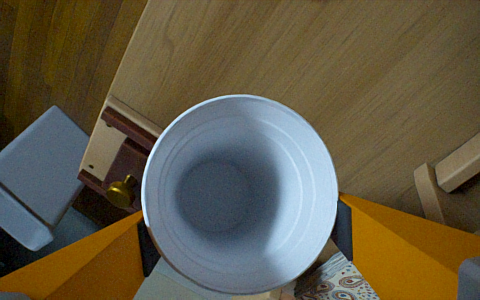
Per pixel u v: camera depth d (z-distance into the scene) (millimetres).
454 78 301
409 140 351
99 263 99
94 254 98
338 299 501
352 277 459
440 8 270
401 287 91
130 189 424
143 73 385
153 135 415
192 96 388
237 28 329
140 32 356
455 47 285
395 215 114
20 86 1613
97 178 492
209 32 338
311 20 307
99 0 1243
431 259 74
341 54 318
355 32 303
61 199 1443
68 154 1560
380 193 401
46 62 1482
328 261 495
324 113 359
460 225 322
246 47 338
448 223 311
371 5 285
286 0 302
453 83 304
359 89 334
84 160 479
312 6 299
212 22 331
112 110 404
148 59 373
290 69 340
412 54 300
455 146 341
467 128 325
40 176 1416
